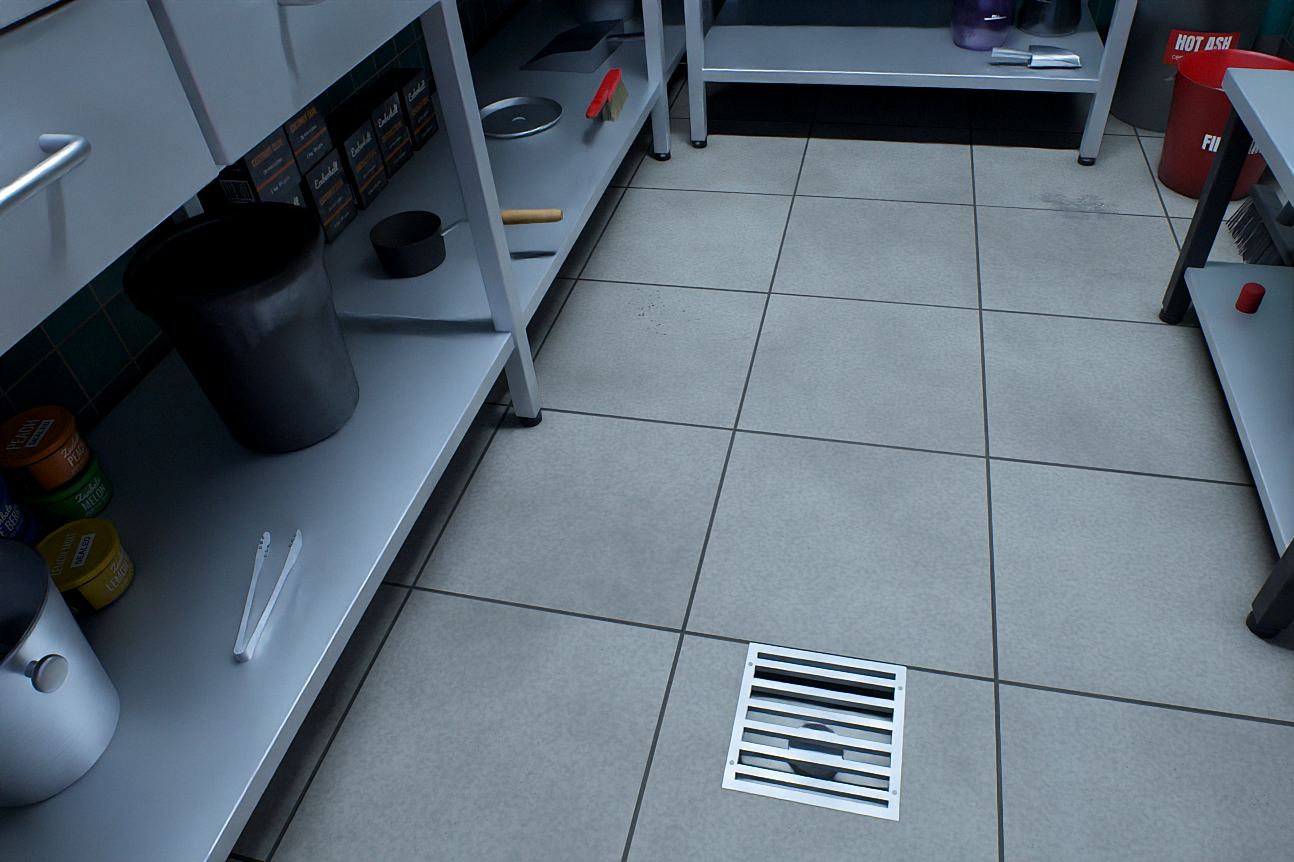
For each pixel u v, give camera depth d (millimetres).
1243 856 899
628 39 2144
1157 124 2103
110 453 1216
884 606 1171
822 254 1816
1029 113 2241
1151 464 1318
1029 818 950
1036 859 917
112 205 590
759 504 1323
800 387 1512
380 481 1134
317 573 1027
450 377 1283
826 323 1641
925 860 927
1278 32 2217
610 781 1021
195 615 994
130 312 1332
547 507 1351
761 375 1544
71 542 1008
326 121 1756
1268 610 1053
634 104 1964
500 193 1696
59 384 1222
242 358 1061
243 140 708
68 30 540
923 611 1160
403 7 916
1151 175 1966
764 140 2231
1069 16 2191
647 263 1841
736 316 1680
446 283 1472
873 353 1566
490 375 1295
